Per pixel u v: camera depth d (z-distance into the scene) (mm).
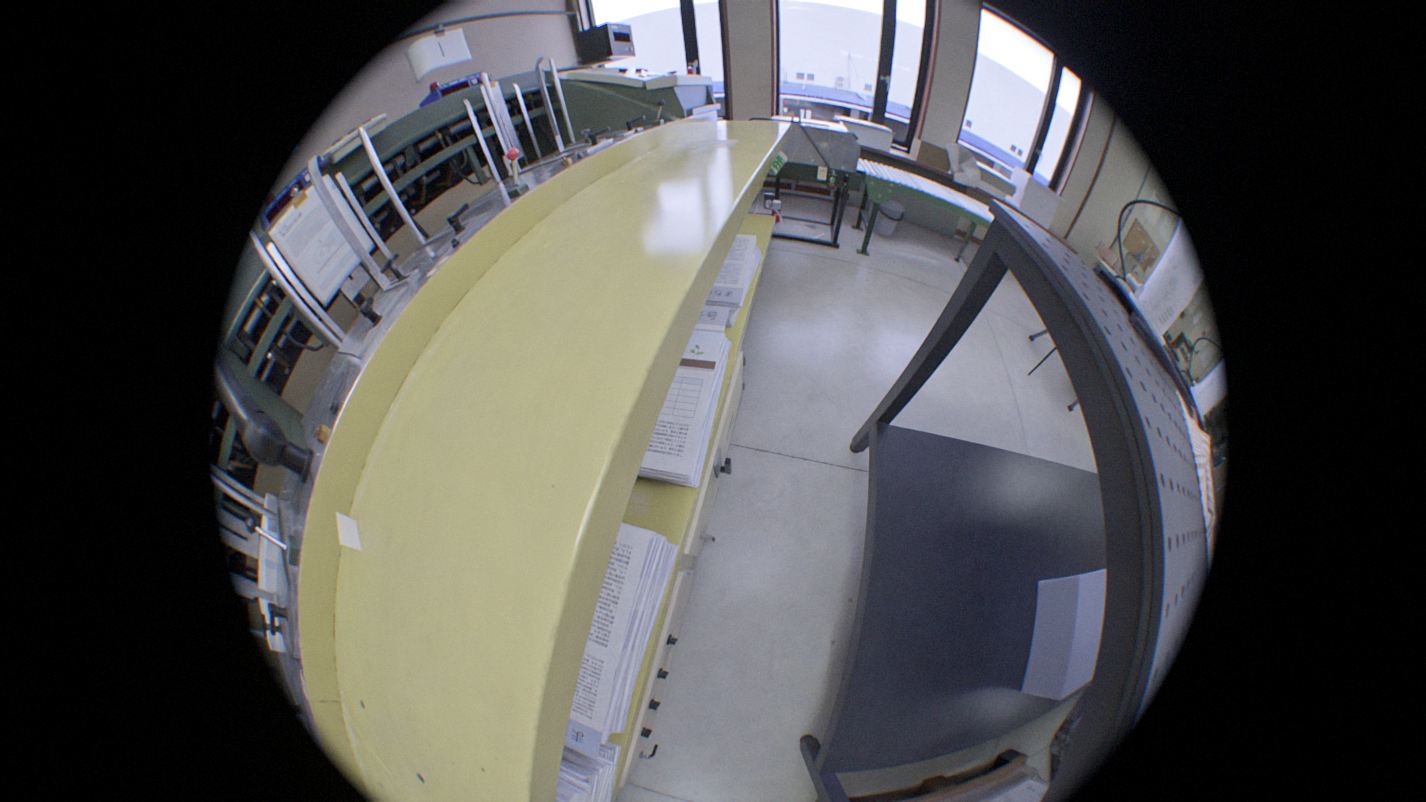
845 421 1030
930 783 333
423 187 364
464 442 181
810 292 1357
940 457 704
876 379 1106
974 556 569
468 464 172
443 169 408
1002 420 984
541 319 235
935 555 590
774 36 775
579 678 320
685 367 605
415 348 235
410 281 247
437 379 218
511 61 521
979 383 1077
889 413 716
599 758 318
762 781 489
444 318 268
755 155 464
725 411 792
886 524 641
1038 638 384
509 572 139
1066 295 141
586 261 274
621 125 648
